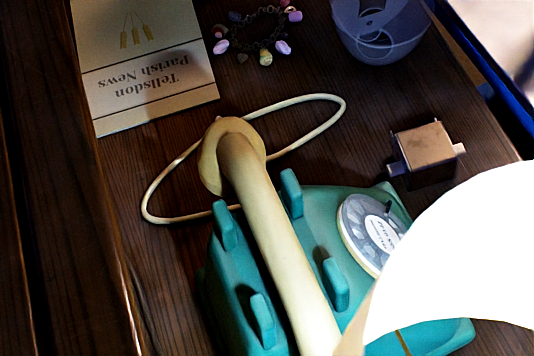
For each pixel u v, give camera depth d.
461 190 0.240
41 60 0.465
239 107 0.805
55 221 0.398
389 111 0.786
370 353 0.575
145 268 0.704
